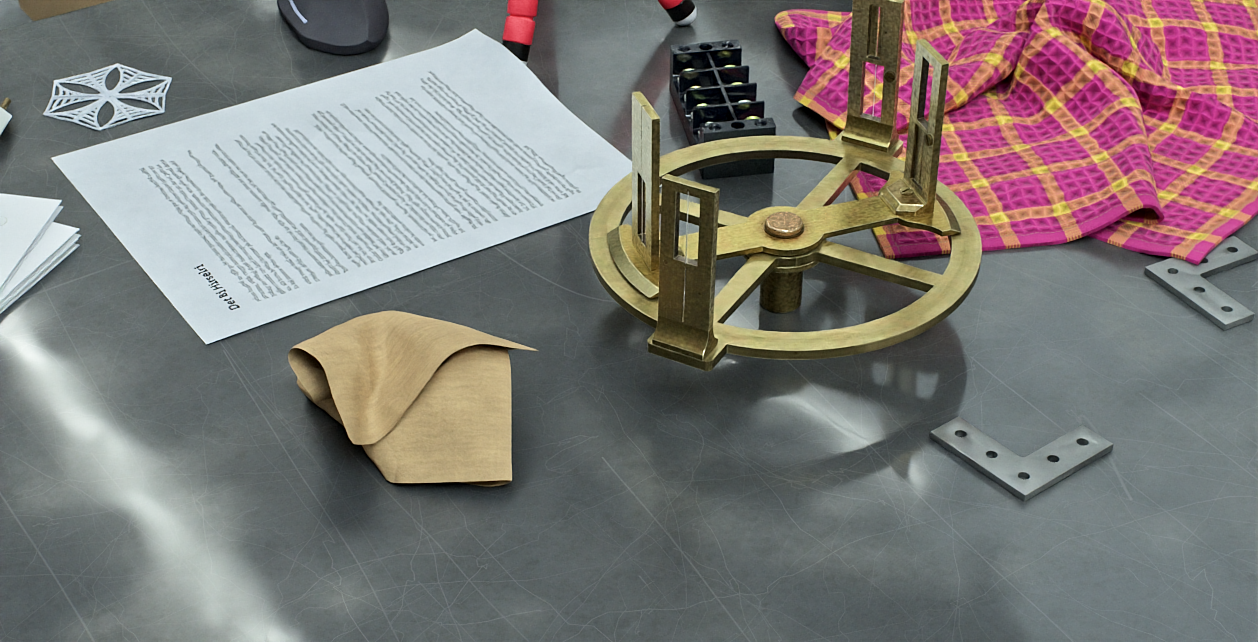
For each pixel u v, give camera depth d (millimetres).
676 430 1021
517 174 1212
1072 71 1238
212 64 1318
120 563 945
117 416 1031
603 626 911
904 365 1063
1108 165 1184
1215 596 927
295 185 1202
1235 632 909
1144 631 910
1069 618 916
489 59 1308
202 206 1184
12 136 1246
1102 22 1253
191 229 1165
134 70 1309
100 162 1222
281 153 1231
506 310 1103
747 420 1027
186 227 1167
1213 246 1139
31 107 1274
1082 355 1070
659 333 1005
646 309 1031
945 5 1327
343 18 1333
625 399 1041
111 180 1206
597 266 1061
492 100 1281
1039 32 1250
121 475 995
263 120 1261
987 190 1185
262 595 928
